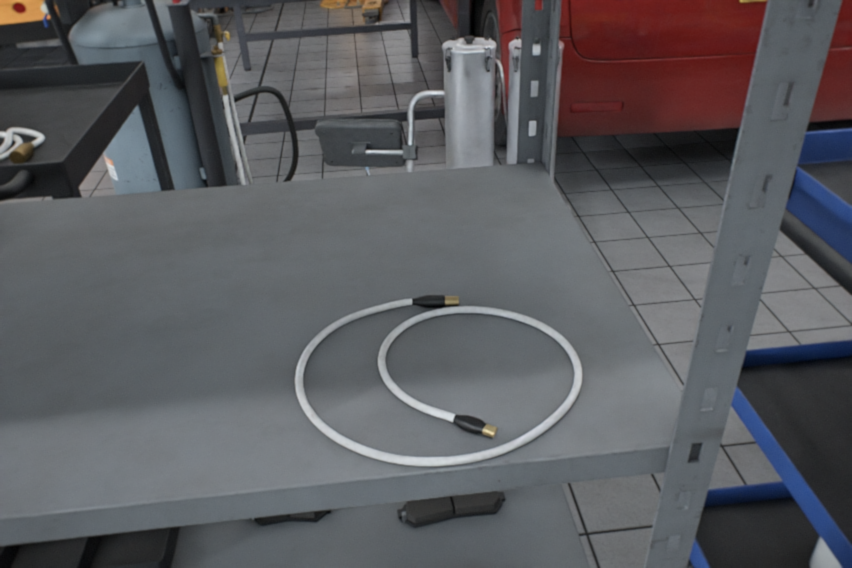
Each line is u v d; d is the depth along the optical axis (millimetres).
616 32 2312
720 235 394
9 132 1250
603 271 679
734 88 2450
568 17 2286
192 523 480
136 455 500
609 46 2336
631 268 2352
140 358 592
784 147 368
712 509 1358
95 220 807
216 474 482
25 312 655
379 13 5249
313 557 864
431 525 897
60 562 867
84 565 844
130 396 552
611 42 2329
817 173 945
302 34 4350
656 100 2457
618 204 2740
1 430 526
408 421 518
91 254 742
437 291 660
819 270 2302
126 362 588
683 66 2387
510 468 485
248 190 859
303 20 5527
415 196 829
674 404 524
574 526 888
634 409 521
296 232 766
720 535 1309
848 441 1019
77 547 885
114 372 578
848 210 774
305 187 861
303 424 520
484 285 666
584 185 2891
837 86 2489
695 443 492
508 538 877
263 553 871
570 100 2446
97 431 521
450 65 2035
